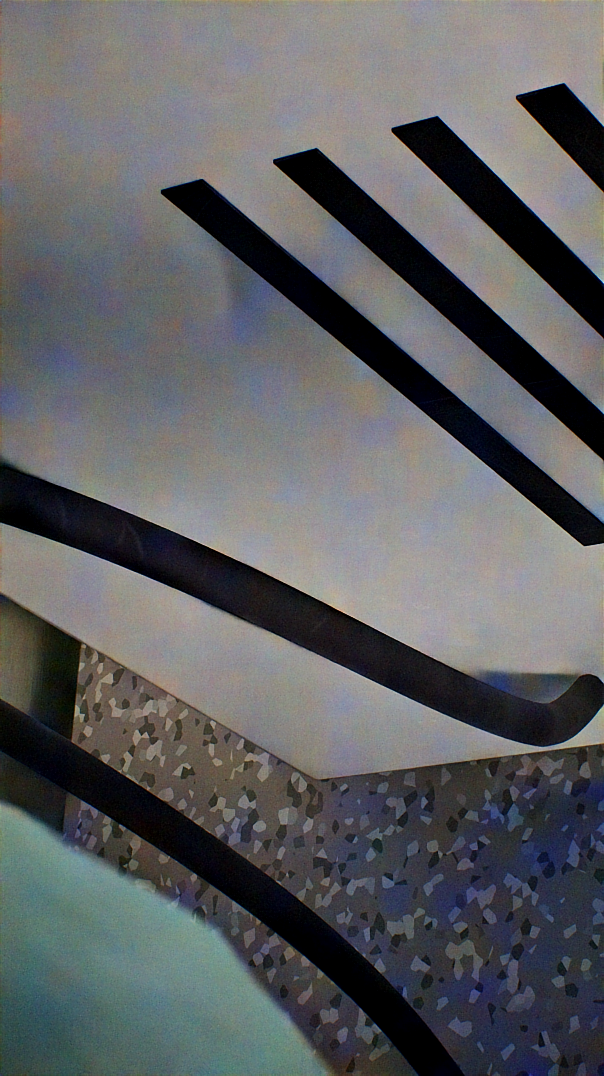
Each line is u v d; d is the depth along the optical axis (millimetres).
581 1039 485
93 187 321
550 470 381
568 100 294
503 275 332
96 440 385
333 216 322
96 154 314
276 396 368
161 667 466
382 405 367
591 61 288
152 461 390
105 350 359
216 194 319
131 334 355
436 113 300
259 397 368
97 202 324
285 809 537
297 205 321
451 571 417
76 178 319
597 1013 485
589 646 440
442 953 507
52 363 364
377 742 492
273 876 534
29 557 427
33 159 316
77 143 312
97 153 314
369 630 366
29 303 349
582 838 498
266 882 419
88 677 576
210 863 410
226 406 372
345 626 361
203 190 319
